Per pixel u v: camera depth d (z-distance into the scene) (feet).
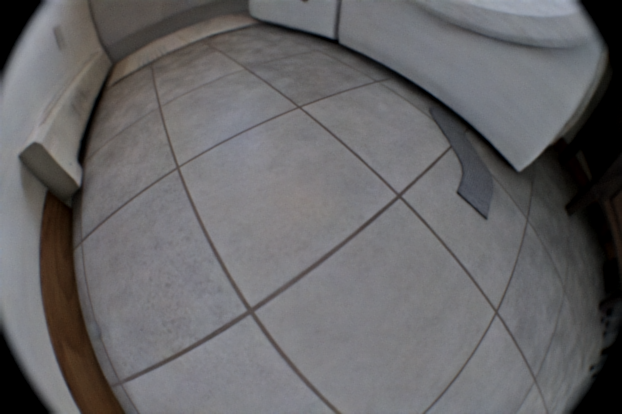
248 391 0.496
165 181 0.897
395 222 0.857
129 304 0.583
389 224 0.851
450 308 0.666
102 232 0.719
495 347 0.543
